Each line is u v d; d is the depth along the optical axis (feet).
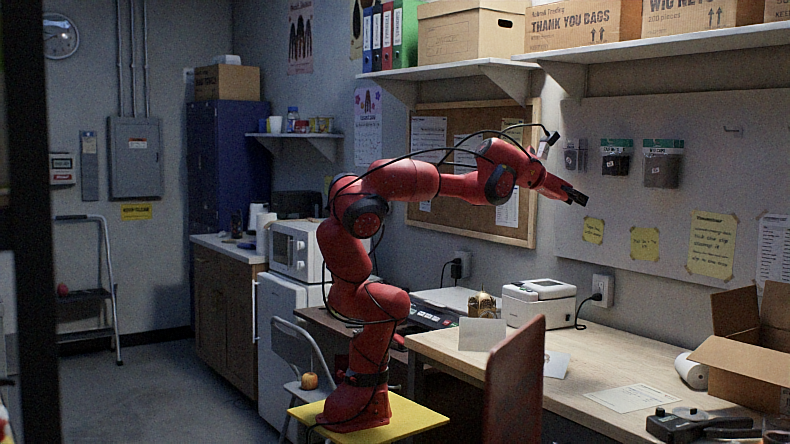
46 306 2.357
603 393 6.036
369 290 6.321
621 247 8.009
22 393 2.344
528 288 8.074
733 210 6.878
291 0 14.699
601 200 8.208
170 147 16.940
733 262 6.907
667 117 7.426
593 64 8.269
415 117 11.192
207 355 14.664
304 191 13.532
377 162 5.753
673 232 7.442
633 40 6.721
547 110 8.912
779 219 6.508
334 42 13.309
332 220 5.875
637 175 7.777
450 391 8.420
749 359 5.538
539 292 7.903
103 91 15.950
